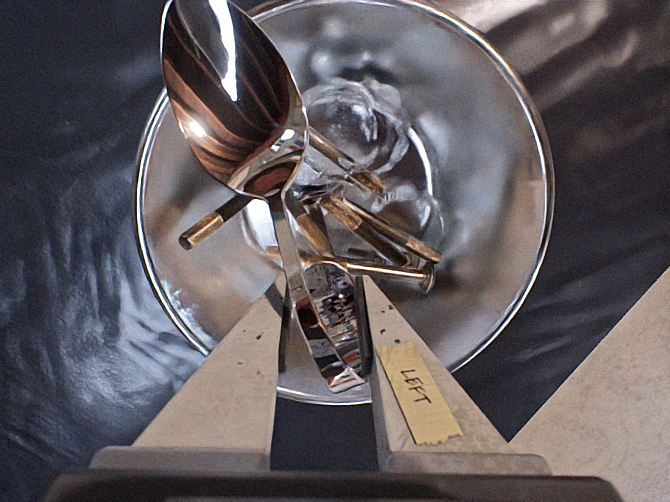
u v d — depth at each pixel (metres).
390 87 0.284
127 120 0.315
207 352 0.264
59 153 0.319
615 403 0.423
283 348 0.096
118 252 0.344
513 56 0.318
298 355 0.303
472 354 0.277
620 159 0.347
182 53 0.123
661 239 0.371
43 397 0.380
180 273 0.267
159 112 0.221
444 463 0.070
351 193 0.341
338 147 0.329
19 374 0.372
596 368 0.409
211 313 0.280
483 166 0.286
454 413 0.082
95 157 0.321
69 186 0.326
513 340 0.393
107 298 0.356
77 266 0.346
